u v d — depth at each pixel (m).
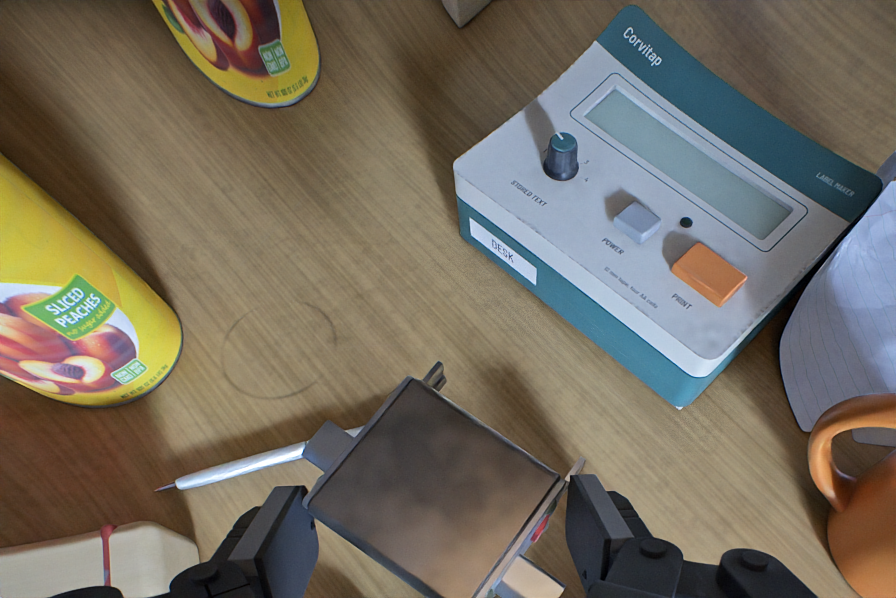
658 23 0.362
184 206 0.313
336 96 0.341
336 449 0.144
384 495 0.129
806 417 0.279
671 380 0.260
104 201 0.310
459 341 0.290
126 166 0.317
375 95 0.343
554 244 0.251
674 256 0.250
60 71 0.328
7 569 0.209
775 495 0.267
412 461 0.131
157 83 0.333
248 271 0.301
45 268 0.222
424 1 0.362
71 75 0.328
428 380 0.147
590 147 0.270
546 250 0.257
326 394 0.279
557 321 0.295
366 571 0.252
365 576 0.251
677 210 0.259
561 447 0.273
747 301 0.244
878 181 0.264
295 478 0.265
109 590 0.091
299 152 0.328
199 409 0.275
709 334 0.238
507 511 0.129
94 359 0.248
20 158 0.312
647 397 0.282
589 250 0.250
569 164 0.256
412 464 0.131
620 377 0.286
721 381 0.286
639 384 0.284
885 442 0.277
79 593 0.088
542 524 0.142
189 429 0.272
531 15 0.363
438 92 0.345
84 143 0.318
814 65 0.351
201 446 0.269
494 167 0.265
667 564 0.101
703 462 0.272
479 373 0.285
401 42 0.354
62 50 0.331
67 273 0.227
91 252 0.237
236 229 0.310
